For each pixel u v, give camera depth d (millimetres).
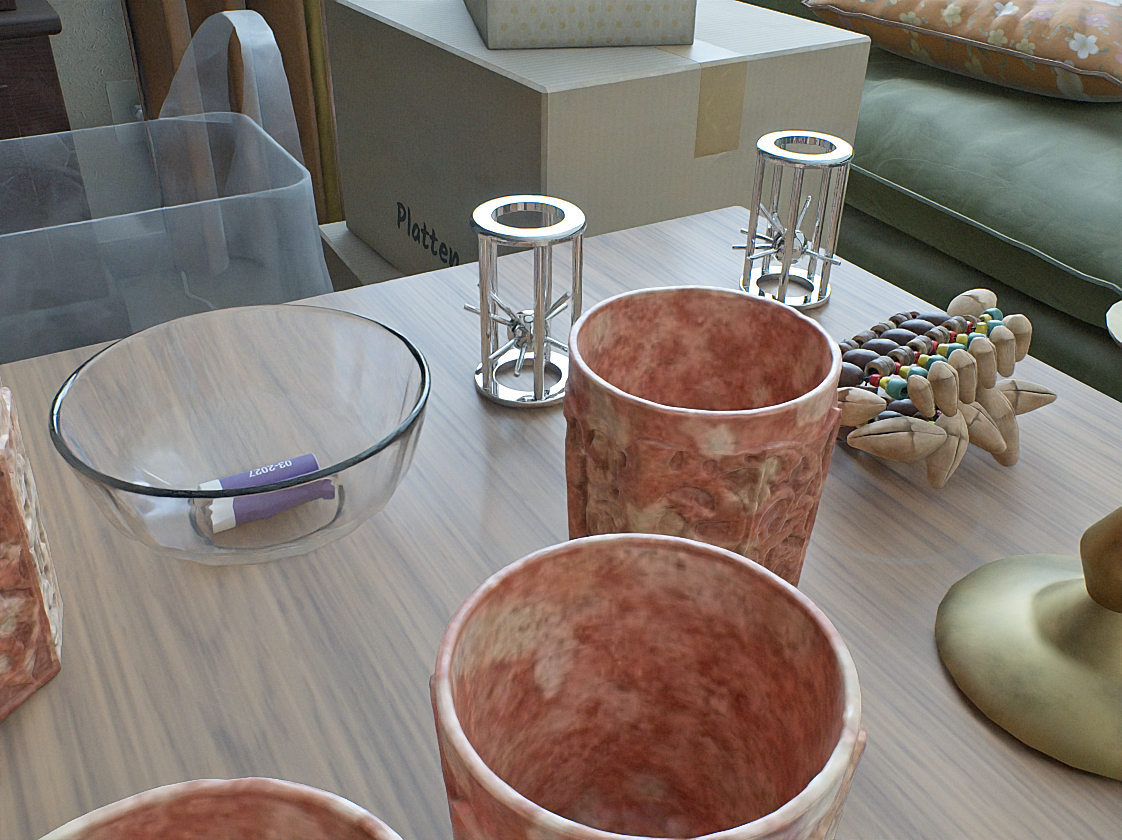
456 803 182
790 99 779
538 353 434
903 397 379
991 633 321
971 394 390
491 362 449
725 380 350
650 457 281
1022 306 921
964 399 392
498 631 222
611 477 300
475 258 805
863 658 328
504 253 763
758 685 230
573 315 446
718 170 772
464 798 183
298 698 310
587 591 233
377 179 922
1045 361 896
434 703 203
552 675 241
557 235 409
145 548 366
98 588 349
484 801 177
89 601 343
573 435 306
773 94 767
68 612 339
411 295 540
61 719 301
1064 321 896
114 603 343
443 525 381
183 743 295
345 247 987
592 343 326
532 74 685
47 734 297
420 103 808
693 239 610
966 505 397
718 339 344
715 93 736
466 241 810
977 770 292
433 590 351
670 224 629
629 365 344
